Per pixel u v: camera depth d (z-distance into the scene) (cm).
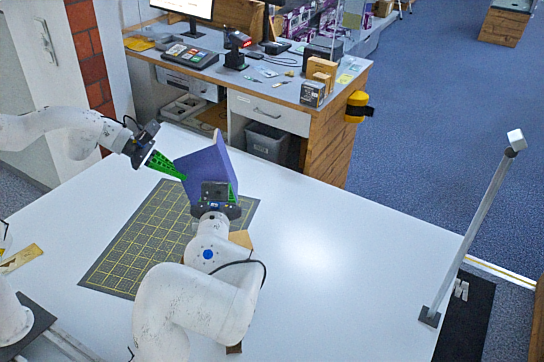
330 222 164.7
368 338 125.9
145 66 227.5
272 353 120.9
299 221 164.5
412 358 121.5
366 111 219.6
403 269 147.5
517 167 336.1
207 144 204.3
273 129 234.3
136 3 254.7
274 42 234.7
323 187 181.8
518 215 290.4
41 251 146.9
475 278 244.1
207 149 120.2
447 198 301.7
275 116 197.2
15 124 95.4
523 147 89.2
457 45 551.7
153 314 59.9
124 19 251.3
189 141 205.8
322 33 449.4
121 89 219.8
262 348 122.0
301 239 156.9
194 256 71.5
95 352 119.1
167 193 174.0
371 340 125.4
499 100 429.4
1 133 93.3
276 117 193.2
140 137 111.5
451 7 692.6
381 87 441.9
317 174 217.8
